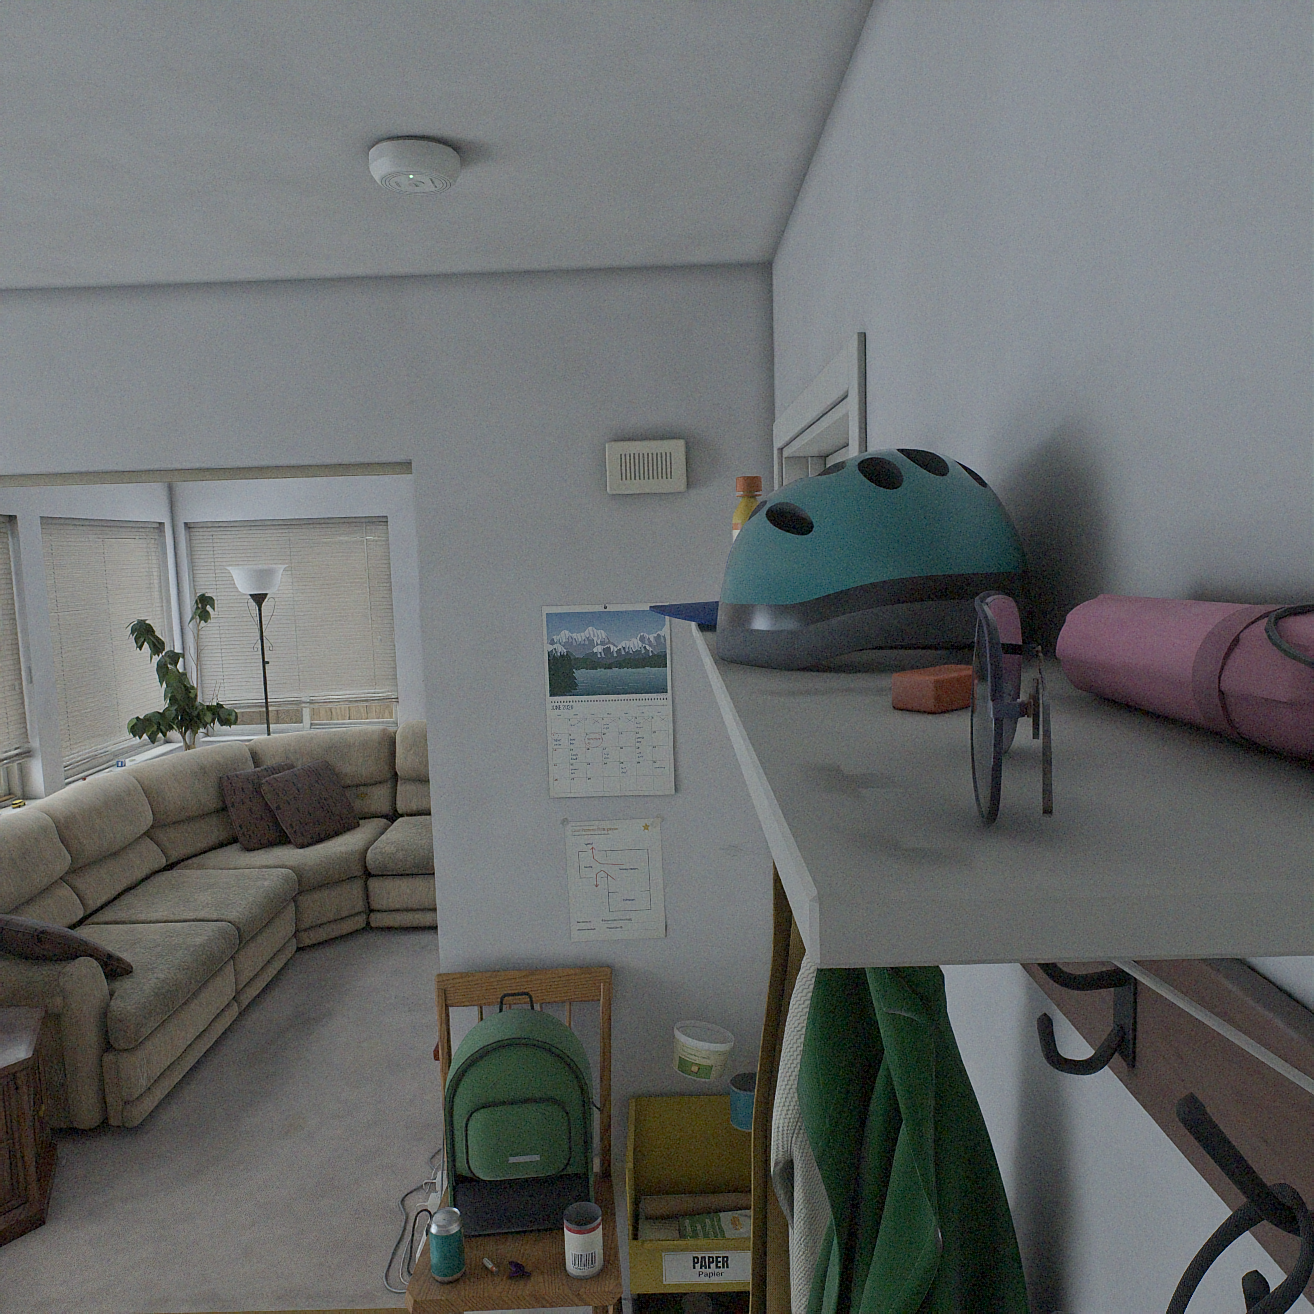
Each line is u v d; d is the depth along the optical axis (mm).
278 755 5420
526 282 2214
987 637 271
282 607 5932
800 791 332
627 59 1265
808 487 663
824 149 1498
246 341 2234
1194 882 235
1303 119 399
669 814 2340
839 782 343
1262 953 235
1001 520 616
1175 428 505
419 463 2259
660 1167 2415
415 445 2254
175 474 2334
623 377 2234
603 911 2365
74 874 4177
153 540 5705
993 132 760
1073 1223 668
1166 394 513
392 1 1116
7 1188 2875
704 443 2247
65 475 2337
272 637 5952
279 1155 3238
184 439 2258
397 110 1390
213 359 2239
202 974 3768
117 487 5261
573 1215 2057
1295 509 412
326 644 5958
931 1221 694
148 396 2249
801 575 637
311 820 5161
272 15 1137
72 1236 2879
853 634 614
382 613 5932
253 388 2245
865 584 606
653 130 1484
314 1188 3063
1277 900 233
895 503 610
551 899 2364
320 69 1266
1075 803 307
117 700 5275
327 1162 3193
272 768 5298
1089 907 234
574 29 1188
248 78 1284
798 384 1848
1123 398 561
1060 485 653
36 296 2228
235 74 1272
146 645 5590
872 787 335
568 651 2299
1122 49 550
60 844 4026
